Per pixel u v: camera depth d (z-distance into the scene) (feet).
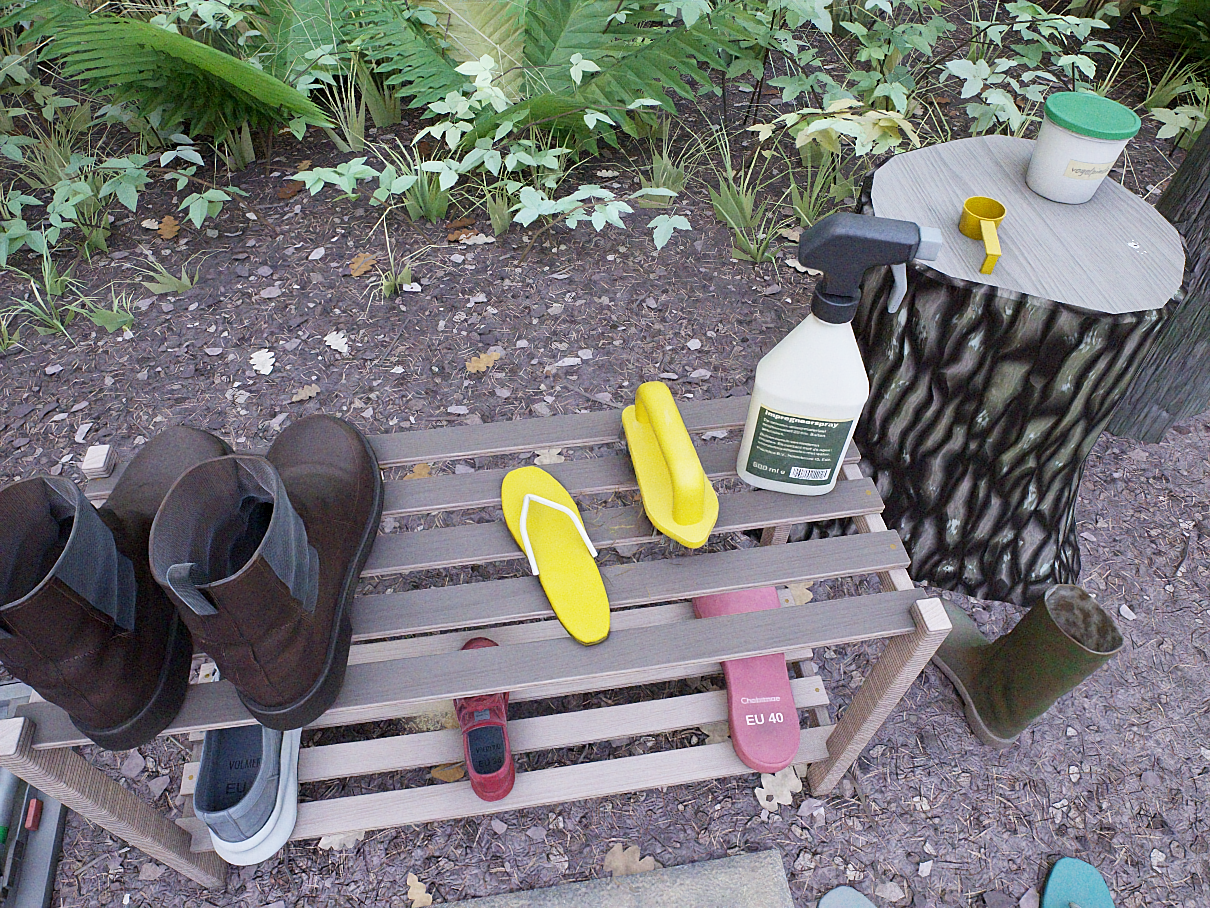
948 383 3.042
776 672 2.936
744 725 2.795
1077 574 3.714
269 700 1.740
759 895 2.807
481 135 5.611
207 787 2.516
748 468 2.324
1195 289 3.658
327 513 1.977
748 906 2.784
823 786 2.955
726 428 2.549
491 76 5.604
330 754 2.803
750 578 2.158
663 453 2.120
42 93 5.890
